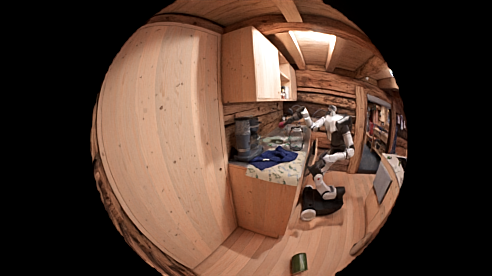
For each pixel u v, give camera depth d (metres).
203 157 0.841
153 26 0.217
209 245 0.888
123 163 0.335
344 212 1.208
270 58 0.970
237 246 1.050
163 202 0.547
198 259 0.713
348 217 1.078
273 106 2.038
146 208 0.427
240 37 0.701
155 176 0.517
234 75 0.827
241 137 1.046
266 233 1.178
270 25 0.639
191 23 0.478
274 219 1.048
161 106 0.521
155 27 0.241
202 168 0.839
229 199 1.162
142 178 0.439
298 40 1.049
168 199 0.583
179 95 0.609
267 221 1.100
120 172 0.310
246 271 0.685
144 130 0.450
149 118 0.468
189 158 0.734
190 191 0.744
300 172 0.877
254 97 0.813
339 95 1.883
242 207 1.194
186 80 0.626
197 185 0.801
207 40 0.659
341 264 0.306
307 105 2.319
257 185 1.012
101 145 0.186
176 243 0.557
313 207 1.299
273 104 2.051
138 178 0.415
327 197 1.328
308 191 1.625
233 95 0.879
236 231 1.280
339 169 2.259
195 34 0.548
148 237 0.355
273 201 0.986
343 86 1.772
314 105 2.259
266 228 1.145
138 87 0.364
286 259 0.798
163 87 0.503
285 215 0.974
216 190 0.985
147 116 0.455
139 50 0.259
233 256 0.900
